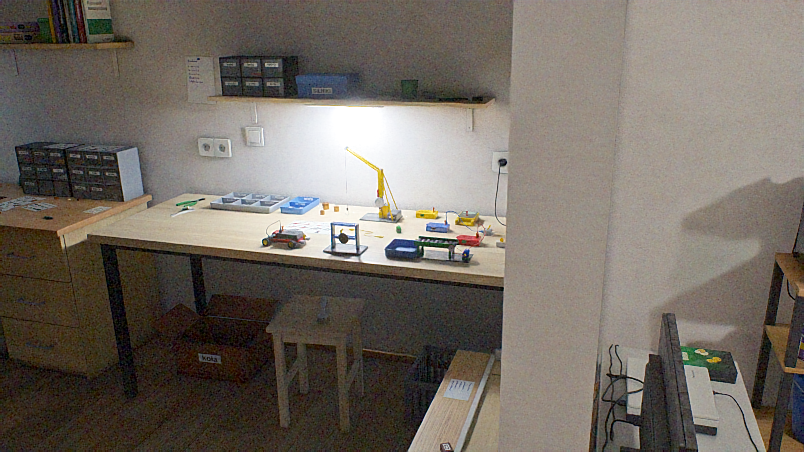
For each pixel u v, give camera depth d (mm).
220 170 3103
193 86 3013
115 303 2692
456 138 2704
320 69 2798
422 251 2329
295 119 2904
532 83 750
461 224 2616
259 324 3131
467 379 2001
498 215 2746
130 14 3003
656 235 2572
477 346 2959
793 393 2374
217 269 3281
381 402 2777
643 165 2509
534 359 851
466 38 2572
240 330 3168
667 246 2571
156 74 3055
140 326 3272
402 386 2895
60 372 3054
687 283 2590
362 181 2892
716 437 1742
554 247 799
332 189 2950
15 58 3279
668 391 1358
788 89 2286
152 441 2544
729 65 2320
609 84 725
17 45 2954
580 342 825
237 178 3087
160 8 2947
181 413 2722
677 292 2612
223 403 2788
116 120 3202
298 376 2989
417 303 2988
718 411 1855
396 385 2903
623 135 2499
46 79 3259
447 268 2177
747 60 2299
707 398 1809
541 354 846
